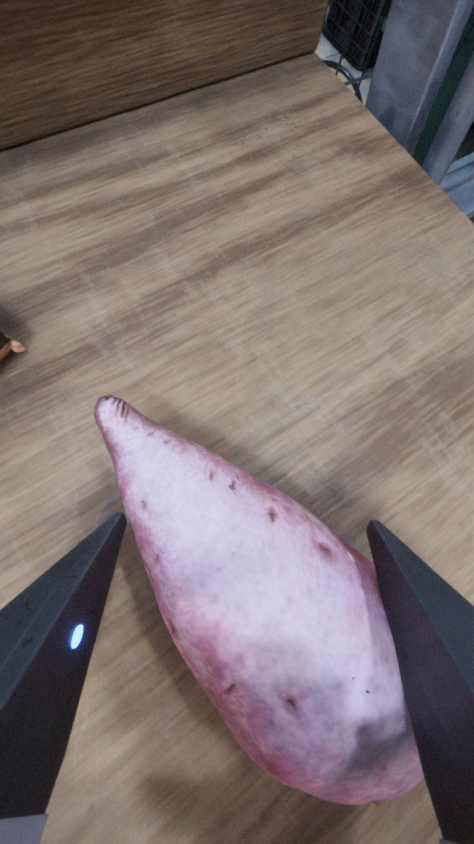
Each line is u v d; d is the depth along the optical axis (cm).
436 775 5.9
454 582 14.8
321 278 18.5
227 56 20.8
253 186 19.8
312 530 9.1
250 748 7.6
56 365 15.5
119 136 19.8
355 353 17.4
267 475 15.2
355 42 149.4
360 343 17.6
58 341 15.8
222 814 11.7
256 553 7.8
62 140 19.2
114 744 11.9
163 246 18.0
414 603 6.8
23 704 5.3
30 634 5.9
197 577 7.7
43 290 16.5
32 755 5.5
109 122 20.0
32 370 15.3
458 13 18.6
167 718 12.3
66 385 15.3
